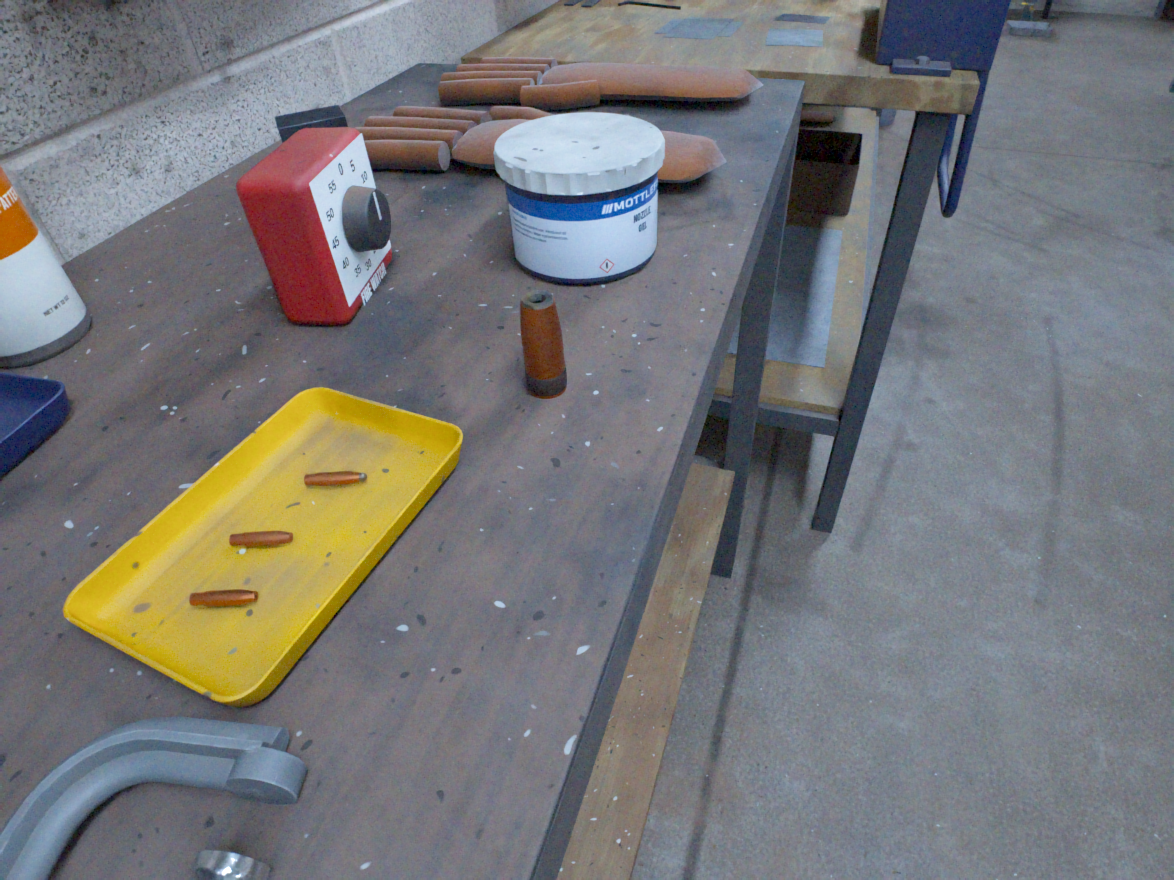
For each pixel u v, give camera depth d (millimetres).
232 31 626
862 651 1220
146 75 555
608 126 445
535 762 225
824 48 940
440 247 498
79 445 352
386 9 829
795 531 1428
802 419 1253
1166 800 1007
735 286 443
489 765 225
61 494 326
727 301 428
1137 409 1660
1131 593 1278
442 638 261
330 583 279
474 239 505
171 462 340
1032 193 2586
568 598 272
